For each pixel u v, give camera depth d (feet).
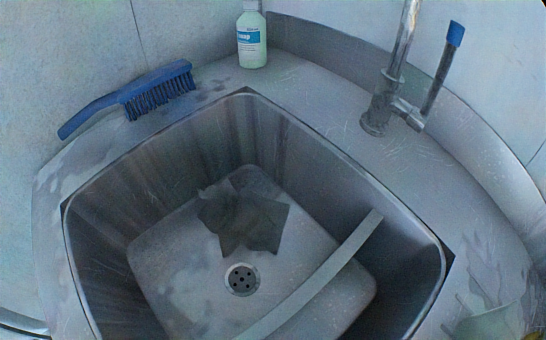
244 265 1.273
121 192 1.043
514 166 0.540
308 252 1.318
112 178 0.946
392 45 0.930
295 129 1.067
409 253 0.823
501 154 0.608
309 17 1.241
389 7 0.770
